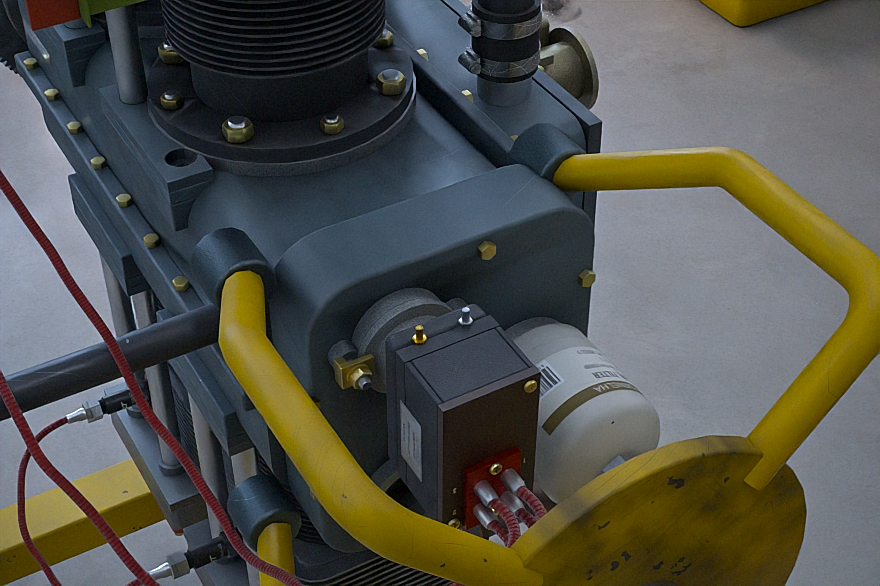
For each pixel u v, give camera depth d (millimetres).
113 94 1098
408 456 911
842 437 2111
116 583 1923
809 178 2594
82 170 1317
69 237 2487
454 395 842
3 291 2380
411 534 700
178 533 1445
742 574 898
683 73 2864
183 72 1096
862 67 2874
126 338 980
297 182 1026
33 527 1789
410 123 1081
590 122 1098
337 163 1038
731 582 896
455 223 950
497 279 973
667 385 2197
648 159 945
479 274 961
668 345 2265
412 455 903
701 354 2248
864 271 819
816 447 2097
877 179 2590
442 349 871
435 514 903
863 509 2007
